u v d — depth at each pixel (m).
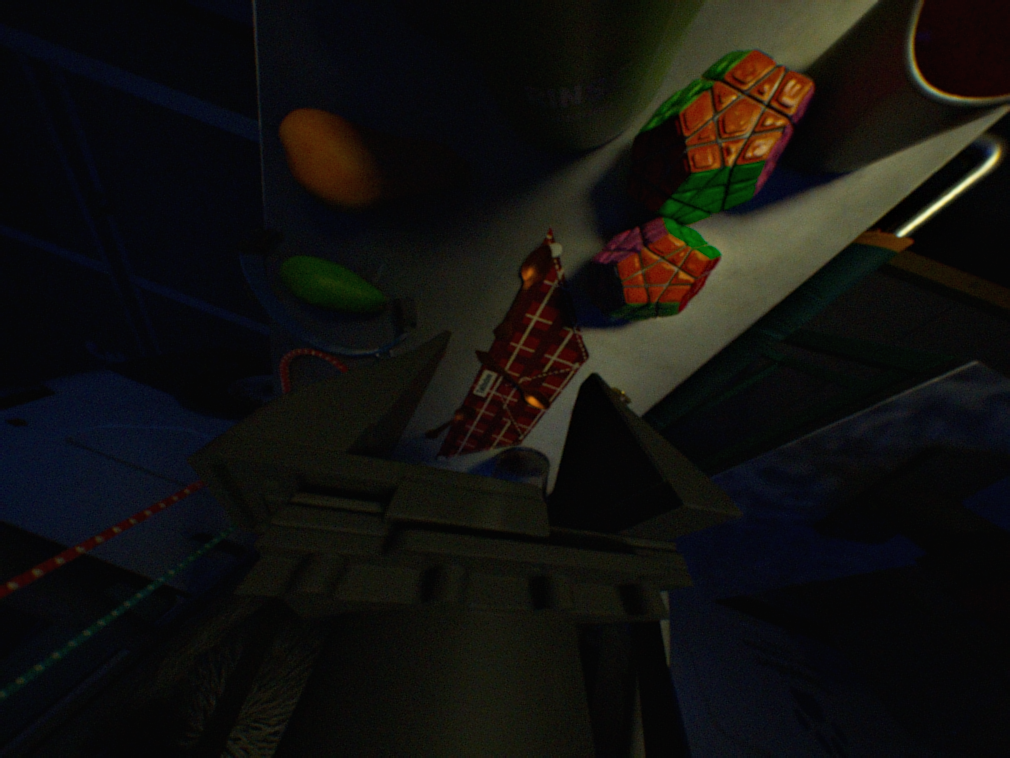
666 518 0.072
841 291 0.233
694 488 0.073
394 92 0.191
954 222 0.604
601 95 0.128
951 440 0.265
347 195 0.190
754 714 1.042
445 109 0.190
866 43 0.109
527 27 0.092
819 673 1.277
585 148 0.181
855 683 1.294
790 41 0.146
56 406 1.268
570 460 0.115
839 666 1.345
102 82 1.349
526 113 0.146
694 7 0.104
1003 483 0.277
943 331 0.790
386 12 0.171
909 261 0.684
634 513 0.078
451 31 0.165
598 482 0.095
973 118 0.110
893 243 0.209
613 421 0.099
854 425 0.277
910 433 0.269
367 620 0.051
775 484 0.336
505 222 0.220
